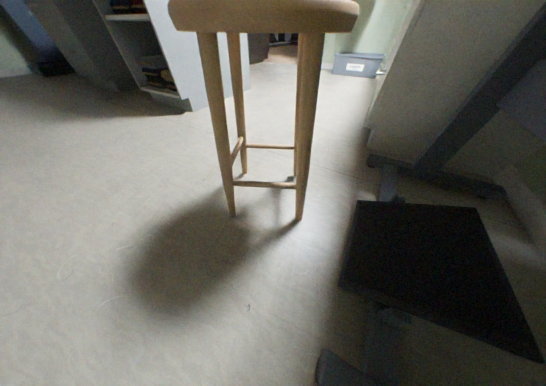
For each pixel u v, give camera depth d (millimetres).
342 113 1200
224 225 510
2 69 1950
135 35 1101
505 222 526
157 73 1131
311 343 320
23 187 623
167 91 1160
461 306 258
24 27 1780
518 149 594
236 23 180
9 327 333
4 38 1896
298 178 402
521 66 385
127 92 1546
